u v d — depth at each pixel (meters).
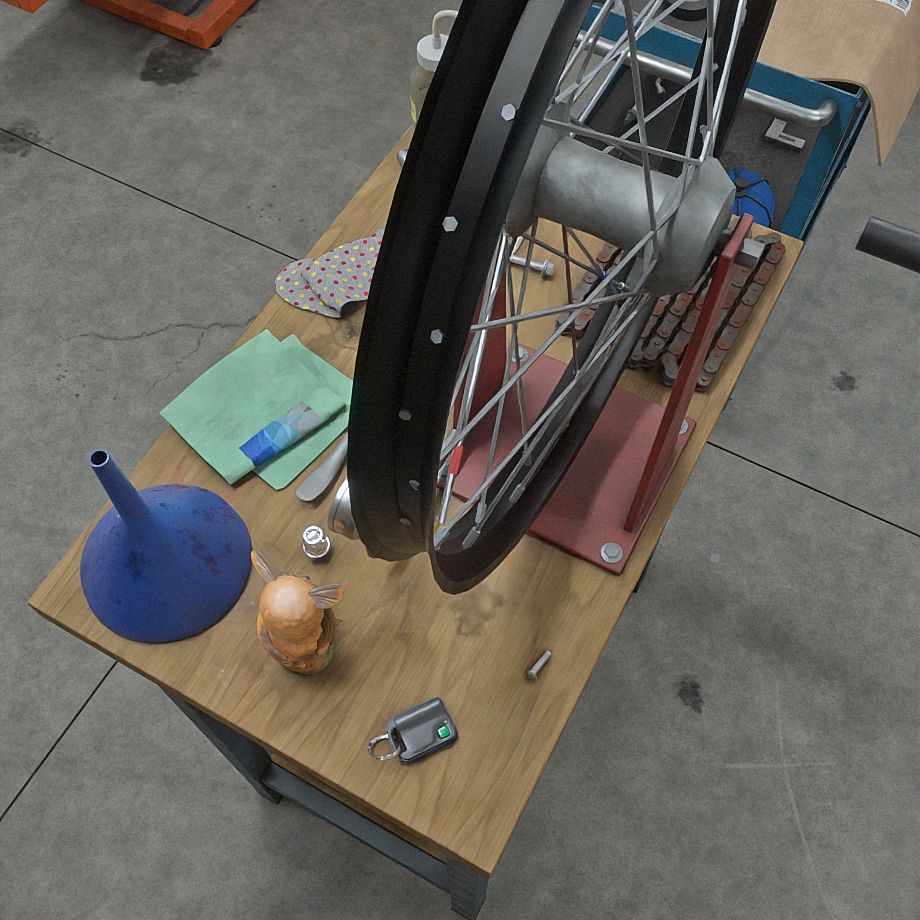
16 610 1.813
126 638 0.848
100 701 1.731
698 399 0.964
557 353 0.991
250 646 0.844
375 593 0.867
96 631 0.851
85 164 2.356
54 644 1.781
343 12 2.622
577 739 1.696
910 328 2.116
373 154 2.370
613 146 0.739
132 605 0.823
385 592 0.868
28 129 2.414
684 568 1.849
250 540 0.889
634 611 1.808
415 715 0.802
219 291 2.170
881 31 1.281
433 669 0.834
